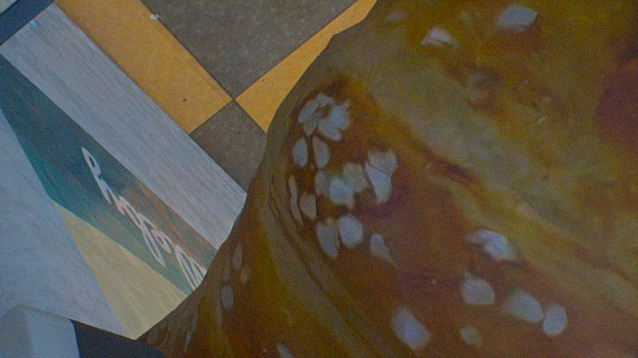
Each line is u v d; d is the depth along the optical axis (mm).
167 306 800
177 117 1429
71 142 876
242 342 151
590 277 130
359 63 139
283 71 1453
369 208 133
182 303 168
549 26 131
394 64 137
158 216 955
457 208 131
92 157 900
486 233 130
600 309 130
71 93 988
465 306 130
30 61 940
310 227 137
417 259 132
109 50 1341
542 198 130
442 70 134
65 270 673
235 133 1476
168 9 1342
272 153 146
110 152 966
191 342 159
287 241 143
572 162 130
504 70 132
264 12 1395
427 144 133
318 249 137
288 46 1436
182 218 1031
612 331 130
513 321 129
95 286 700
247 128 1480
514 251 130
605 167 129
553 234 130
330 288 138
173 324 166
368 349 138
